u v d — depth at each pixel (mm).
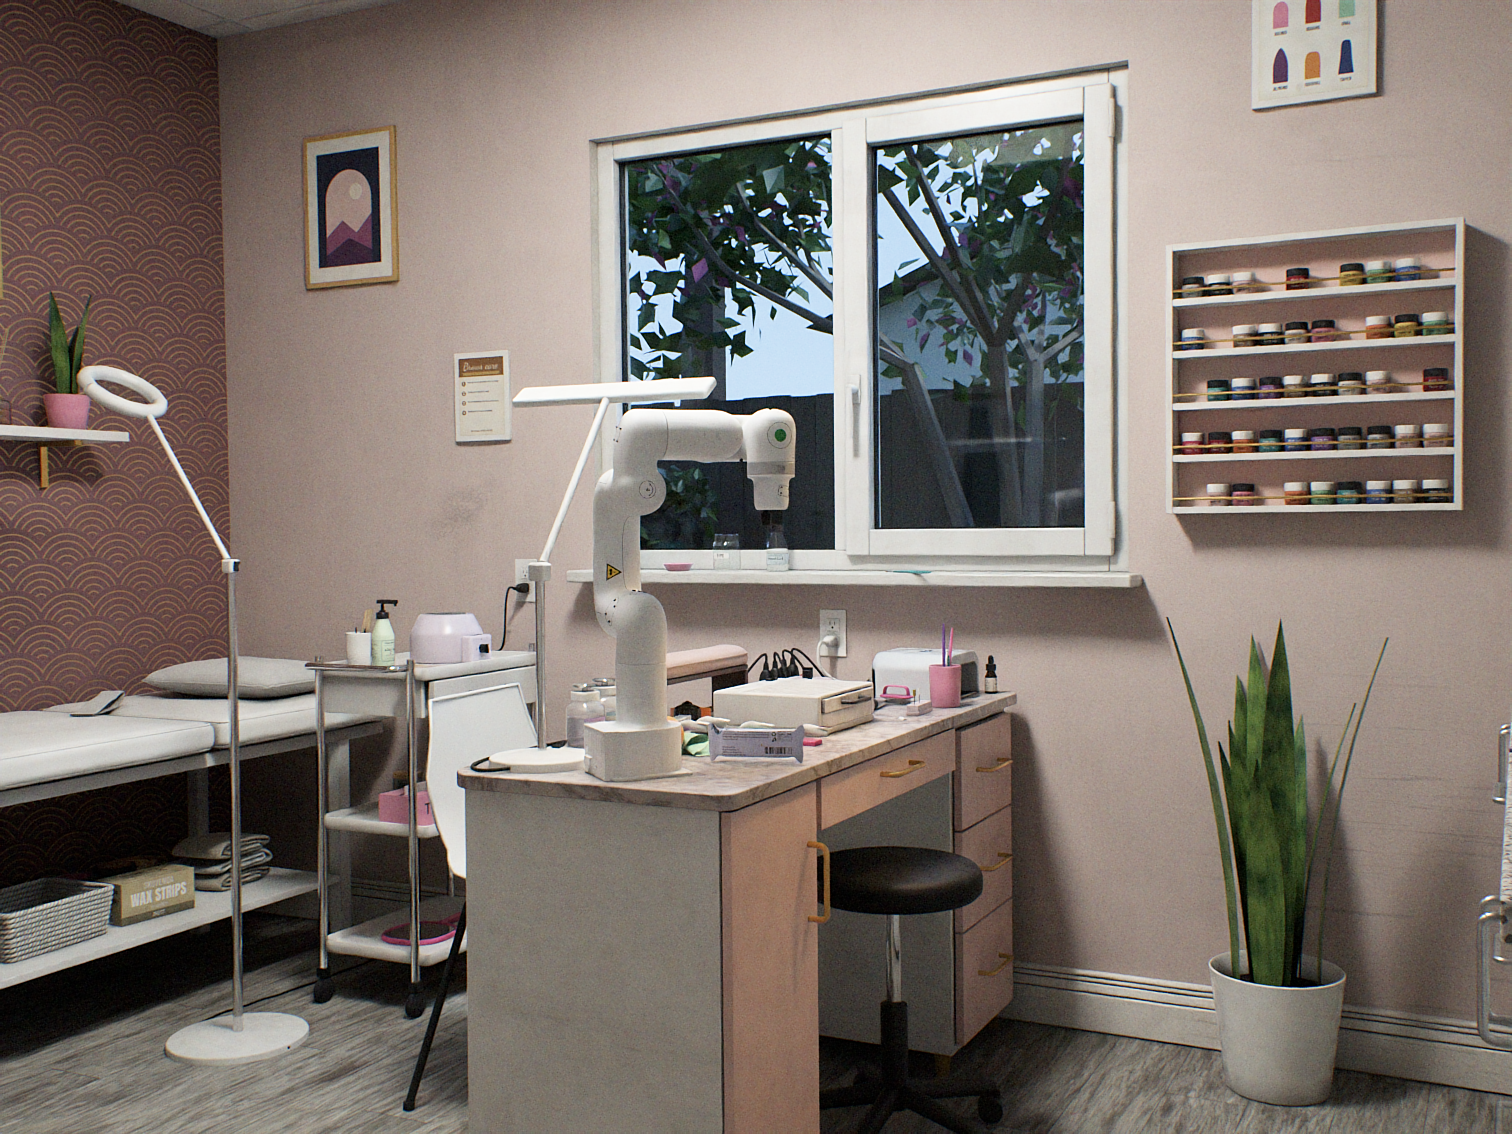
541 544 4017
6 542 3864
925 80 3494
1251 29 3169
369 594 4288
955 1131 2672
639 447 2307
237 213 4468
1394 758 3086
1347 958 3138
